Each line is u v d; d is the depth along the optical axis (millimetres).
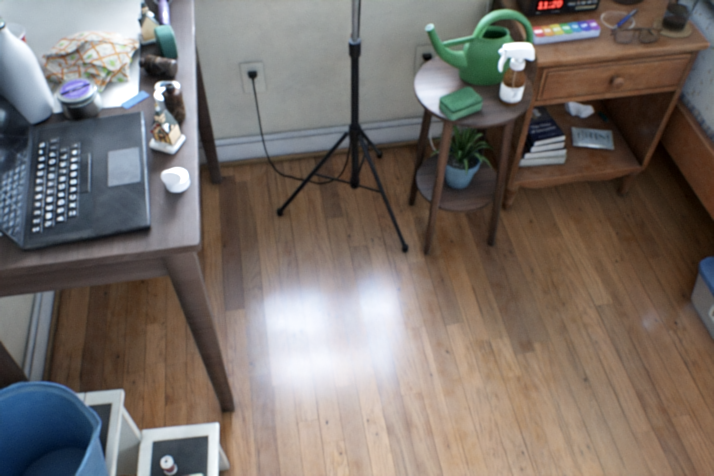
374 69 2211
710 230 2207
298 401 1823
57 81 1500
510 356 1911
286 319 1989
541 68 1804
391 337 1950
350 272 2099
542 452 1733
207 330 1482
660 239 2183
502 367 1888
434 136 2462
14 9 1703
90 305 2021
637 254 2144
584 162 2198
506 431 1769
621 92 1918
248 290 2055
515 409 1808
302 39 2080
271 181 2349
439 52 1732
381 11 2051
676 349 1925
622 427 1776
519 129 1988
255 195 2307
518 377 1869
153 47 1602
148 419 1791
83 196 1273
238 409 1809
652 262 2123
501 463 1715
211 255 2141
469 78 1786
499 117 1714
